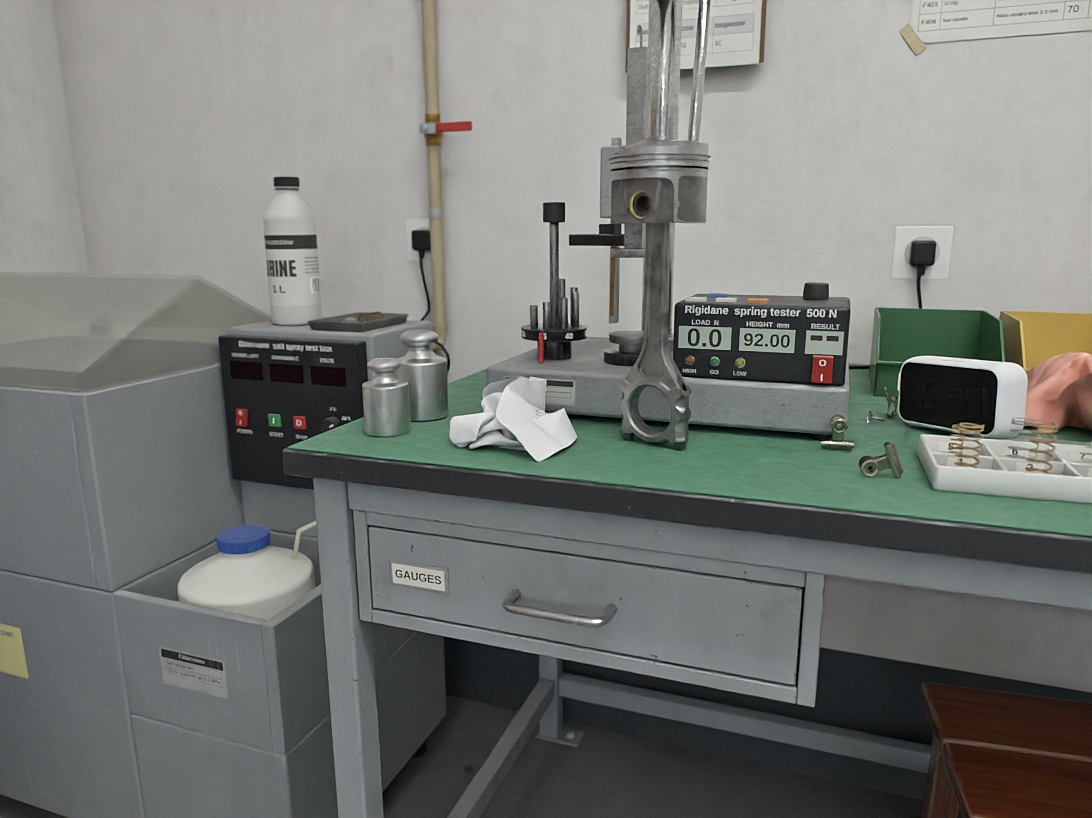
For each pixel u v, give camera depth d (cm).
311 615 114.4
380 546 84.1
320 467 80.9
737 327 83.7
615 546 74.4
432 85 144.0
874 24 120.7
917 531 61.7
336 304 165.5
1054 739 90.0
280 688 108.9
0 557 123.6
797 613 69.6
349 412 124.8
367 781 91.9
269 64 158.8
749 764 153.9
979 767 85.4
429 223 153.9
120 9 168.6
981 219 121.2
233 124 164.8
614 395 89.7
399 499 81.3
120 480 116.3
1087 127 114.1
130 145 175.4
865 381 115.5
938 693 98.9
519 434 77.2
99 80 174.6
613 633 76.5
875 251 127.4
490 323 154.0
